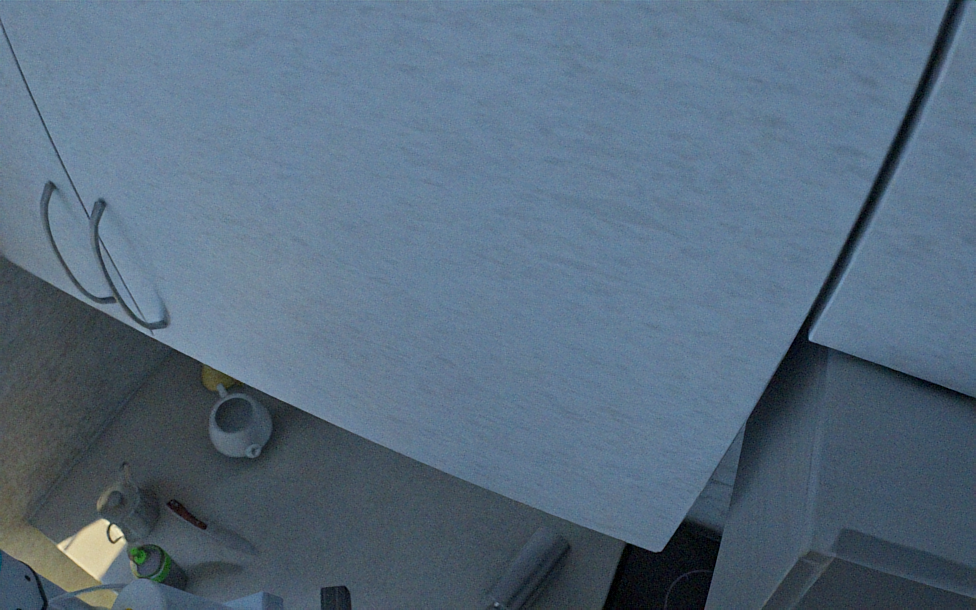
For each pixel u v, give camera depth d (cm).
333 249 40.1
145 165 42.9
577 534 104.3
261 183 38.4
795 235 25.1
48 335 98.0
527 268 33.8
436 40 26.0
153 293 58.9
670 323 32.1
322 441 116.7
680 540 104.5
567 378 39.2
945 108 18.4
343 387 53.9
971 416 25.9
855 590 22.0
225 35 30.5
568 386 39.8
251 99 33.3
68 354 103.7
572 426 42.9
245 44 30.4
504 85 26.3
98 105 40.1
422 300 39.9
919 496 23.2
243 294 50.0
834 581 22.2
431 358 44.3
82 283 67.7
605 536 104.0
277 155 35.8
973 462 24.1
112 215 51.2
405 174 32.6
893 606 21.6
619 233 29.4
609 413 40.0
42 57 39.0
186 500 106.8
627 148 25.9
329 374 53.3
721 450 37.8
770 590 24.5
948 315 23.9
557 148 27.5
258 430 111.1
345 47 28.1
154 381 125.4
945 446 24.8
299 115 32.7
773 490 30.4
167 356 130.2
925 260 22.8
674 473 41.8
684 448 39.3
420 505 108.1
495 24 24.3
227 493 108.3
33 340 95.0
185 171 41.2
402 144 31.2
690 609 95.7
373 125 31.0
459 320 39.7
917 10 16.7
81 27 34.7
